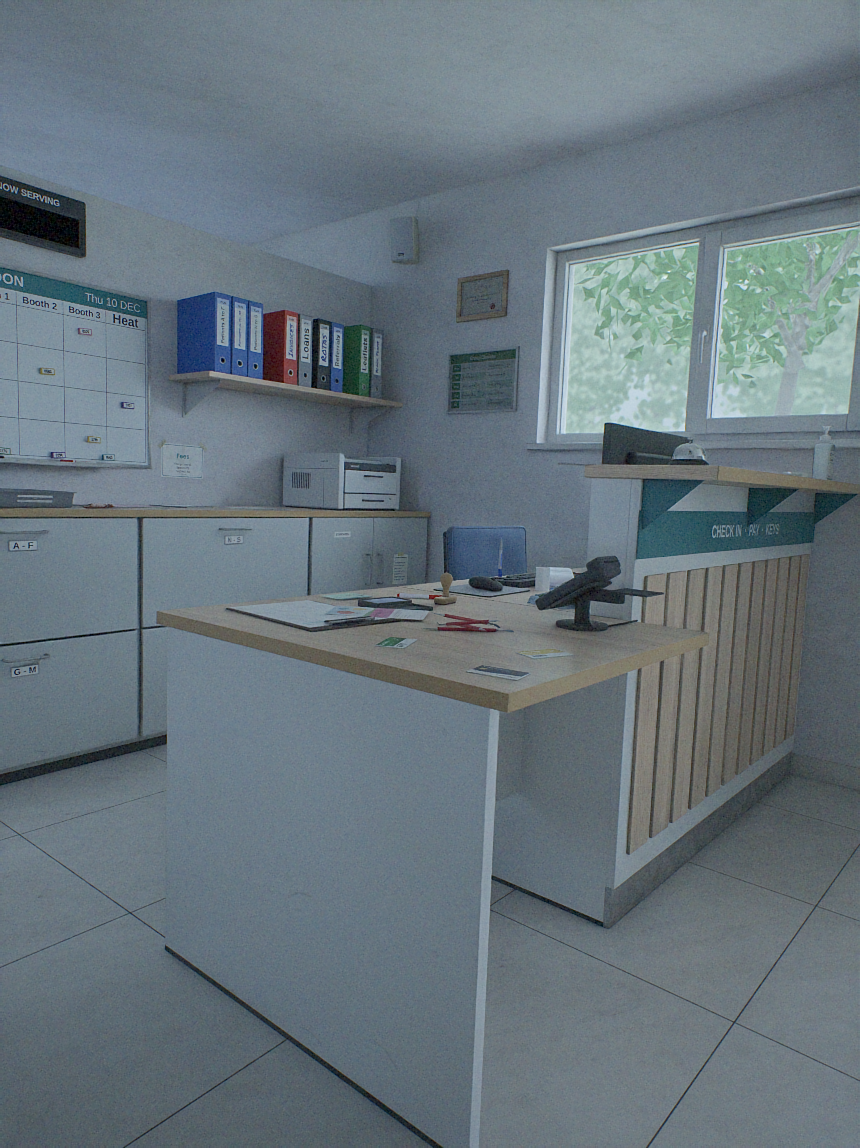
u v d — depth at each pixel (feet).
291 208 13.847
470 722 3.717
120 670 9.186
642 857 6.408
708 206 10.067
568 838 6.278
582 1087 4.470
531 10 7.951
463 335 12.667
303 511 11.053
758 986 5.465
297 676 4.512
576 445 11.280
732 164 9.852
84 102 10.294
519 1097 4.377
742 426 10.142
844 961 5.812
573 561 11.603
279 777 4.669
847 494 9.100
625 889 6.256
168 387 11.064
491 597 6.805
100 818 7.714
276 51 8.882
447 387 12.871
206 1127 4.098
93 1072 4.446
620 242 11.153
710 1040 4.901
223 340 10.571
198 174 12.505
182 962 5.467
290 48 8.809
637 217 10.681
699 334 10.277
